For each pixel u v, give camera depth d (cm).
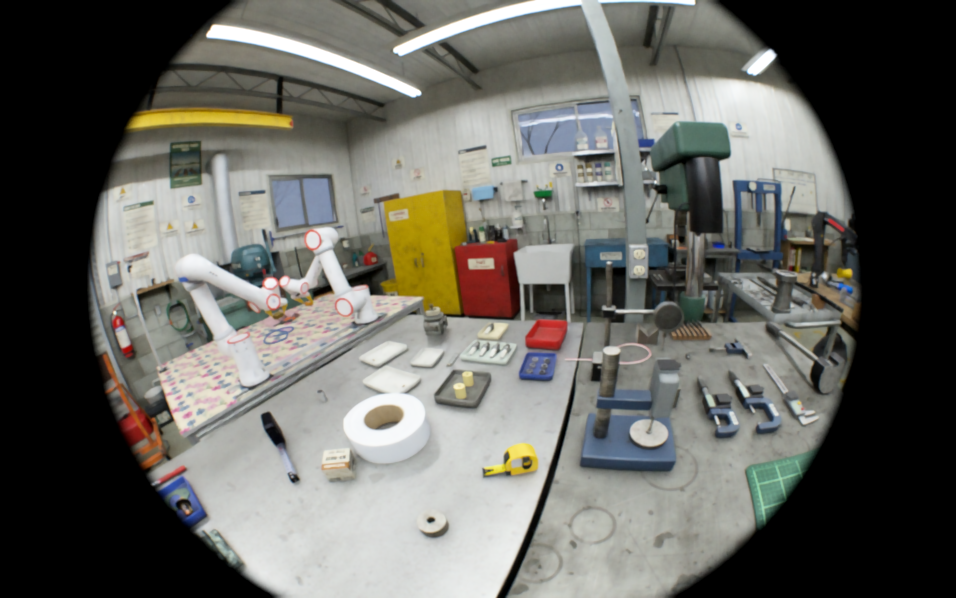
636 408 33.8
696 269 82.7
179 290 189.5
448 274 334.3
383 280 444.4
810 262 181.6
